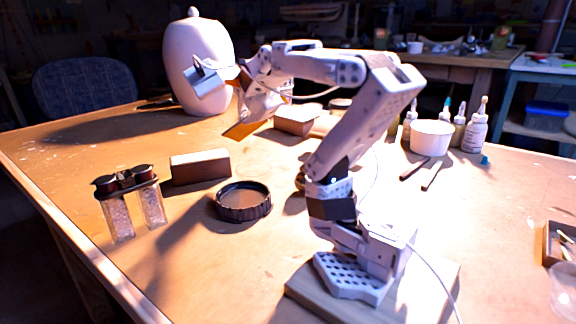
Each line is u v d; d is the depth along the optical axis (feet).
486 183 1.840
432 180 1.888
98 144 2.550
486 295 1.134
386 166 2.069
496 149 2.265
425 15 11.362
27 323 3.876
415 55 5.780
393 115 0.908
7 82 7.492
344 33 9.101
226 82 1.230
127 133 2.767
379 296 1.015
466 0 11.651
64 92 4.345
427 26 11.059
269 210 1.615
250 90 1.271
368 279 1.072
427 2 12.482
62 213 1.675
